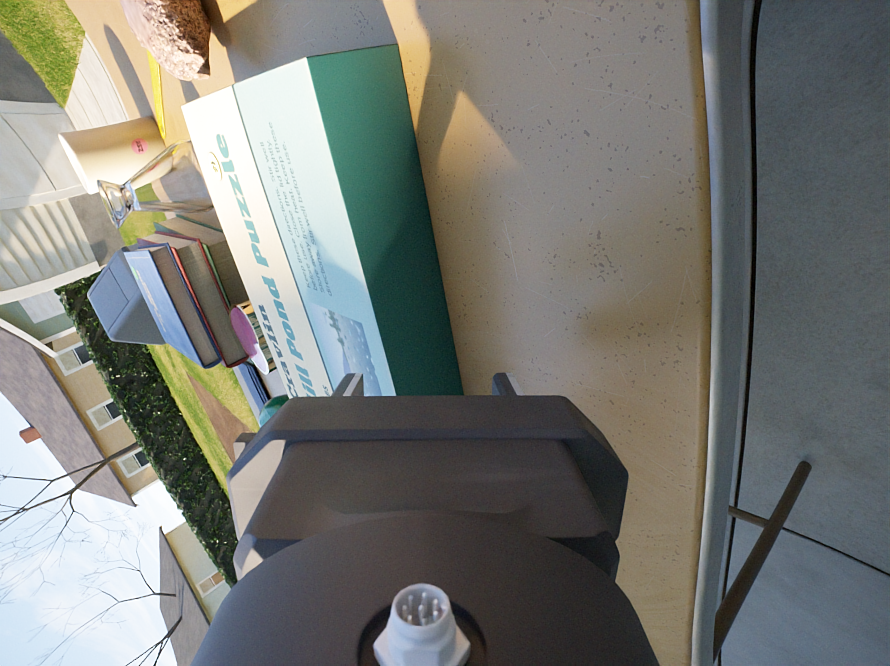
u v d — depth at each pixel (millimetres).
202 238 517
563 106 177
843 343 776
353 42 243
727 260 166
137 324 2083
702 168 152
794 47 662
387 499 111
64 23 3449
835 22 633
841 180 686
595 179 181
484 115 205
